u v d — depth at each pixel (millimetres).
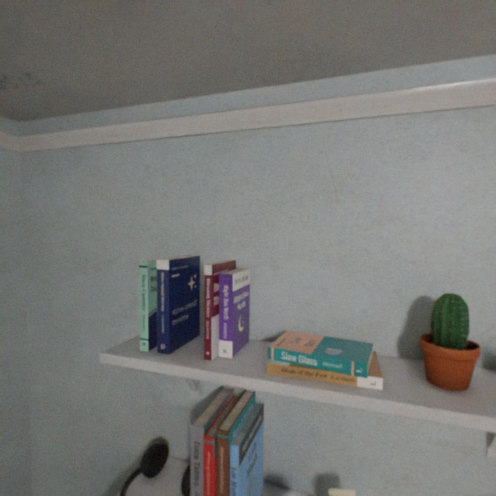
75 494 1009
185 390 855
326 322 723
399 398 508
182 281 719
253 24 515
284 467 776
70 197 946
